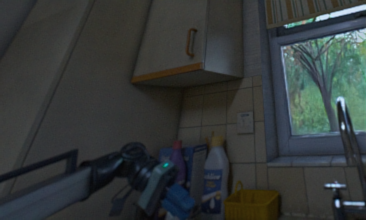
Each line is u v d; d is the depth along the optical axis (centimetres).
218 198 71.9
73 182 42.6
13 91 73.6
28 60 80.3
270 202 63.2
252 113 89.1
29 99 66.3
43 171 58.6
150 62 87.7
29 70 75.9
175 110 103.9
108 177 47.6
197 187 79.3
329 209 65.6
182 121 103.2
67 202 41.0
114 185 72.5
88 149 68.9
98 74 77.7
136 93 88.6
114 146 75.8
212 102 101.0
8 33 98.8
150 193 49.2
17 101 69.0
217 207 70.6
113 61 83.8
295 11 109.9
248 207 62.9
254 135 85.8
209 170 77.2
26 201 36.7
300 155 86.2
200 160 84.2
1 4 99.4
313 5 106.9
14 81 77.0
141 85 91.6
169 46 87.2
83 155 67.3
